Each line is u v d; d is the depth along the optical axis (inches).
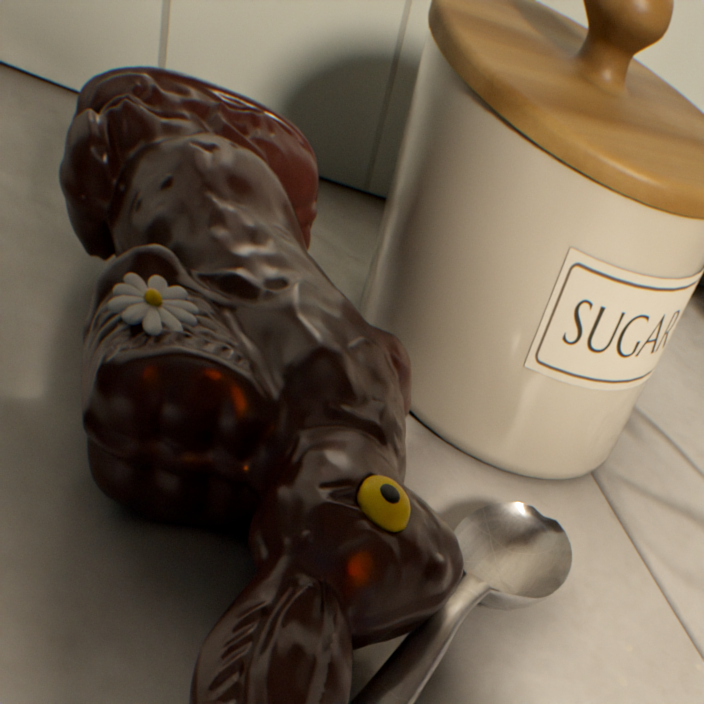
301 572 6.31
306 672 5.89
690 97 14.22
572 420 9.73
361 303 10.57
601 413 9.88
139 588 6.90
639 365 9.73
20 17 10.77
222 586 7.25
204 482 7.13
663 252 8.82
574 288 8.79
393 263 9.68
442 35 8.66
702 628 9.68
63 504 7.13
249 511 7.35
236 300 7.42
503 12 9.51
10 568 6.55
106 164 8.26
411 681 6.82
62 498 7.17
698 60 13.92
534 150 8.27
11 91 10.75
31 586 6.52
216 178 8.01
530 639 8.41
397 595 6.58
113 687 6.24
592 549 9.82
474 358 9.32
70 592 6.62
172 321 6.76
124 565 6.98
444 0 8.91
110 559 6.96
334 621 6.17
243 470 7.02
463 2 9.14
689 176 8.63
